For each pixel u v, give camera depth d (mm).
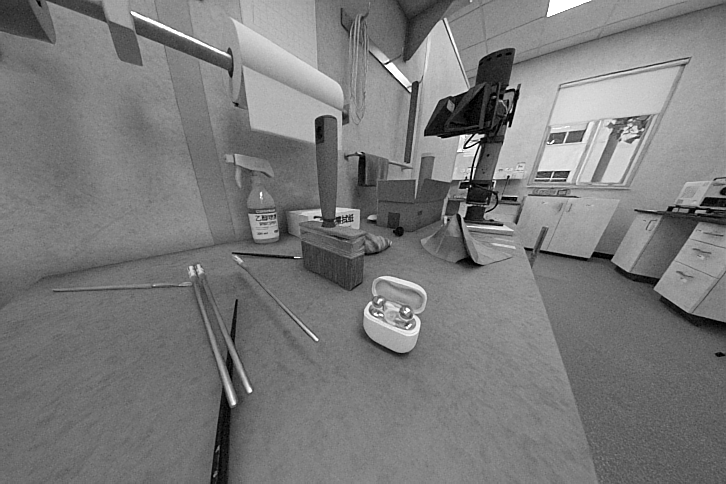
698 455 531
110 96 253
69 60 219
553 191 2524
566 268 2087
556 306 1375
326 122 193
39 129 215
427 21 693
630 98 1984
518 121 2699
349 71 542
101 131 255
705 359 880
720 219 1101
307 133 372
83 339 145
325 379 123
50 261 246
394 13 666
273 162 469
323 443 90
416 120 1012
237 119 385
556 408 105
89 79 235
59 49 210
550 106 2432
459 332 166
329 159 207
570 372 854
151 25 209
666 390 745
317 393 114
